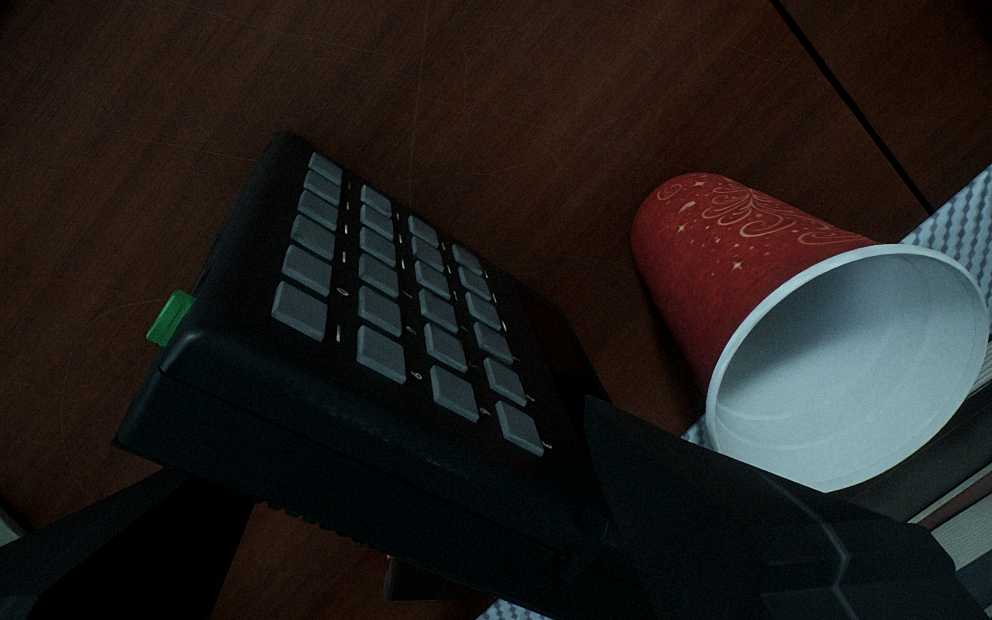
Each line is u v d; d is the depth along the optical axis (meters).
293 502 0.131
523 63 0.235
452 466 0.133
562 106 0.245
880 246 0.164
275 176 0.186
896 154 0.278
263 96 0.226
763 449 0.208
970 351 0.188
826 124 0.266
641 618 0.166
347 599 0.341
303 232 0.164
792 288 0.164
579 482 0.158
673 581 0.126
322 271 0.154
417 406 0.136
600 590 0.158
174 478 0.128
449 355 0.163
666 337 0.301
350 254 0.176
